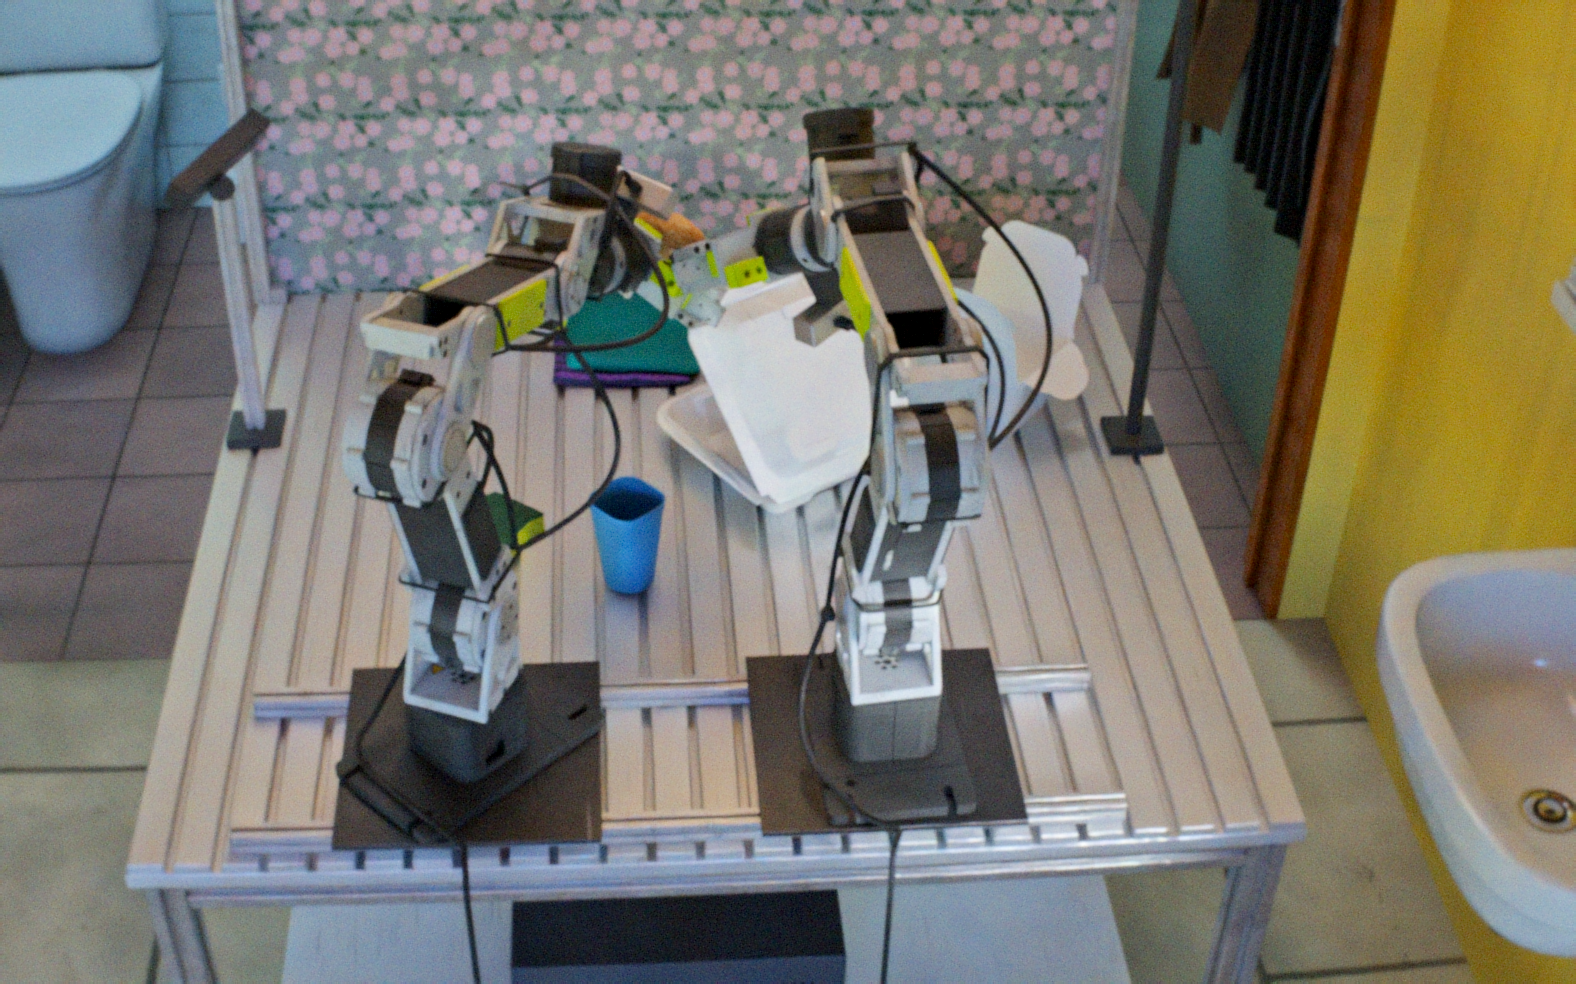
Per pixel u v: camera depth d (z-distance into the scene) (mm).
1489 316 2630
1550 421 2456
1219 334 3888
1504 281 2576
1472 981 2711
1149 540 2096
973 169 2422
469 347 1515
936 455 1499
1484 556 2086
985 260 2270
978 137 2397
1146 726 1881
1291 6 3141
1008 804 1750
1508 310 2568
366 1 2233
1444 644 2097
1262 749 1848
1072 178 2439
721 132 2367
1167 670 1952
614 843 1736
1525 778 2018
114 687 3131
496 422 2239
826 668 1872
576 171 1732
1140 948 2761
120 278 3913
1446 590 2063
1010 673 1896
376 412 1495
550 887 1765
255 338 2367
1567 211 2381
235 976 2677
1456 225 2726
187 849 1714
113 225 3797
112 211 3760
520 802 1738
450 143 2346
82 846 2855
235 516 2093
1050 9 2306
